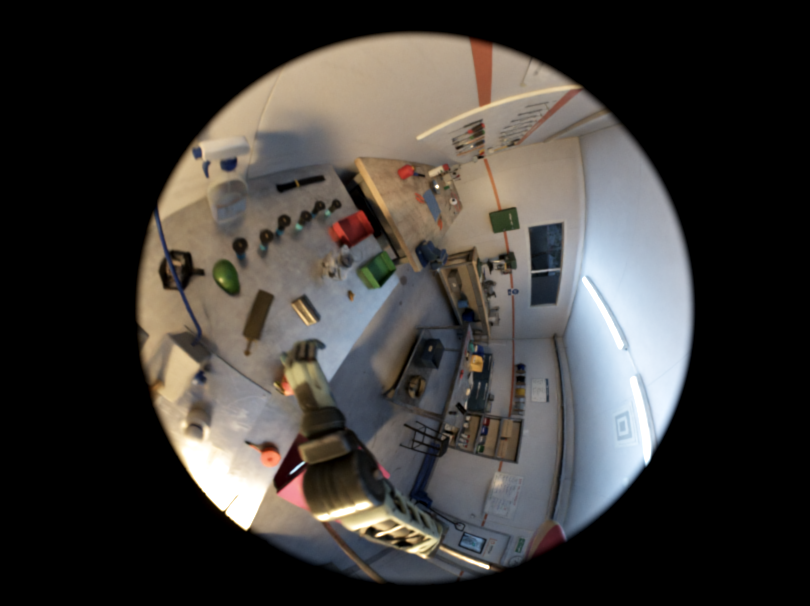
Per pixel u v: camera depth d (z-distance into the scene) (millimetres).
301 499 338
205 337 171
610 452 654
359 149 447
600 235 1234
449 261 3238
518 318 3548
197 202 124
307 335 396
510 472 1824
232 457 140
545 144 1093
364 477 106
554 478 1302
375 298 641
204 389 144
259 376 267
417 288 2534
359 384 1459
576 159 1004
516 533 833
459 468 2305
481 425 2557
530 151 1267
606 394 1133
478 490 1796
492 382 3527
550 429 2045
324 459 118
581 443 1347
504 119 449
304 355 191
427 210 1048
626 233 746
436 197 1246
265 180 258
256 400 240
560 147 1014
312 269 418
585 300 1988
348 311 527
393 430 1778
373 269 635
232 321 229
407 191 832
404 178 788
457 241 2840
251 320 228
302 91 94
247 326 220
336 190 473
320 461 115
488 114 389
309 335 401
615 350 1108
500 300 3413
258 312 241
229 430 162
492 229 2399
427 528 121
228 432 158
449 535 1216
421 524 120
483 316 3243
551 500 1022
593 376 1573
